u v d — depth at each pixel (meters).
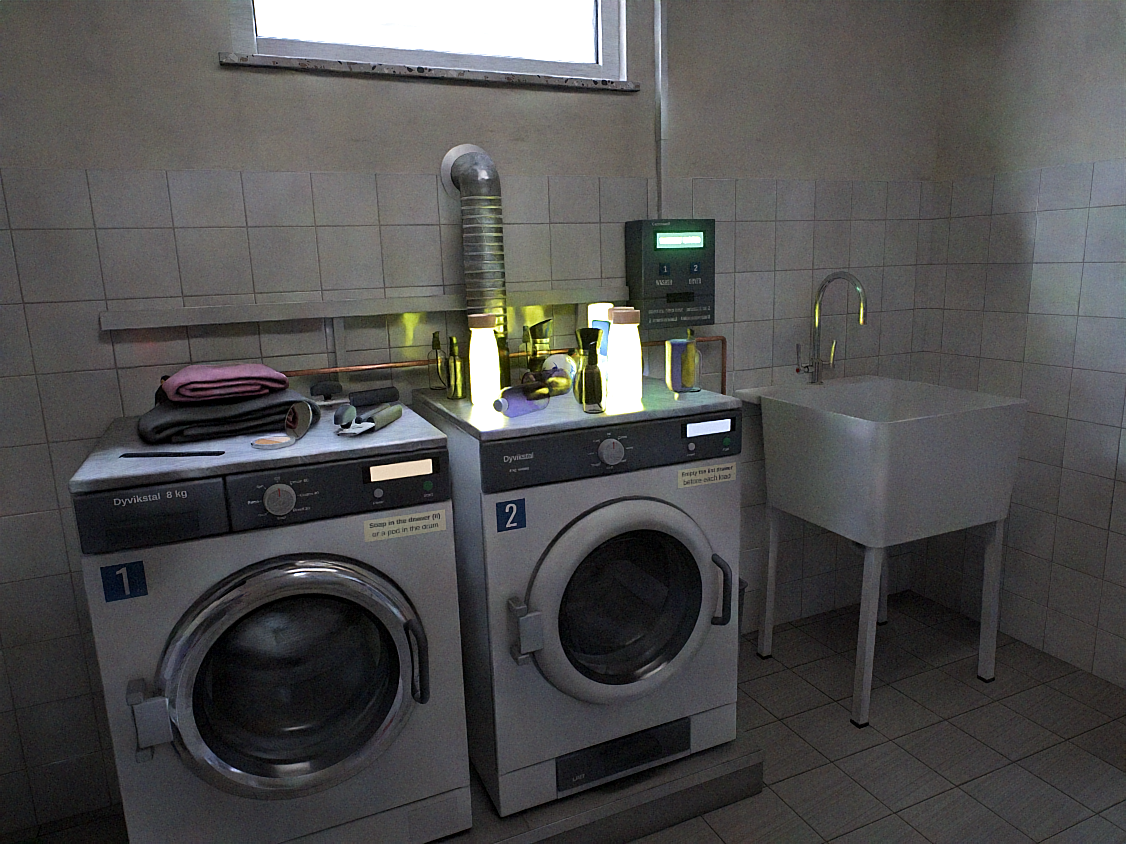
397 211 1.898
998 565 2.197
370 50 1.852
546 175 2.039
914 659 2.416
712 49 2.182
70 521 1.725
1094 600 2.266
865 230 2.518
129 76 1.630
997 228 2.416
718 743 1.807
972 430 2.004
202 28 1.669
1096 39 2.096
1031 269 2.331
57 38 1.569
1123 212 2.076
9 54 1.542
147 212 1.681
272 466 1.281
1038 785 1.834
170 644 1.252
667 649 1.663
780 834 1.706
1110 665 2.245
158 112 1.663
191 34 1.663
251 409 1.454
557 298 2.075
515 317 2.073
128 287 1.691
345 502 1.339
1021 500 2.445
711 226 2.152
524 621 1.480
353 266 1.878
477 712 1.674
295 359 1.861
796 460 2.180
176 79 1.666
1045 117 2.247
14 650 1.724
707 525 1.678
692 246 2.135
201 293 1.752
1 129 1.558
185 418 1.401
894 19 2.425
